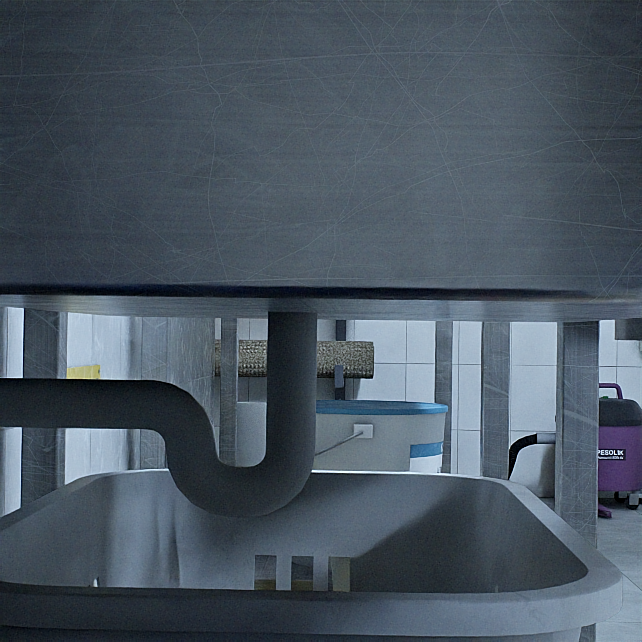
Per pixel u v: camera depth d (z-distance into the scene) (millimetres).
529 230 545
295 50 546
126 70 548
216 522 1159
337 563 1661
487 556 1089
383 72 545
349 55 545
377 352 4769
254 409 2526
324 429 2007
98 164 549
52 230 551
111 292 554
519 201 545
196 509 1160
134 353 1958
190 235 549
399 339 4767
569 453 1193
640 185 543
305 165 547
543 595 617
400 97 545
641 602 2854
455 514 1138
